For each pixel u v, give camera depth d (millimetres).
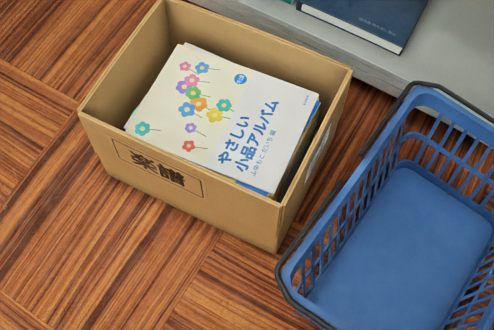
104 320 1154
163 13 1203
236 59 1244
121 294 1178
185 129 1130
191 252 1217
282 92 1165
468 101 1188
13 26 1474
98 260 1208
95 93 1082
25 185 1279
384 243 1220
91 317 1156
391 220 1242
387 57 1232
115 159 1164
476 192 1206
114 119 1205
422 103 1123
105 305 1167
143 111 1147
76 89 1386
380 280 1186
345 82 1083
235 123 1136
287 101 1157
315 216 982
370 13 1244
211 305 1170
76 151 1315
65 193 1271
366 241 1222
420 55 1236
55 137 1330
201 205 1166
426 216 1245
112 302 1170
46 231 1233
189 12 1175
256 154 1108
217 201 1090
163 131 1128
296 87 1171
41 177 1287
